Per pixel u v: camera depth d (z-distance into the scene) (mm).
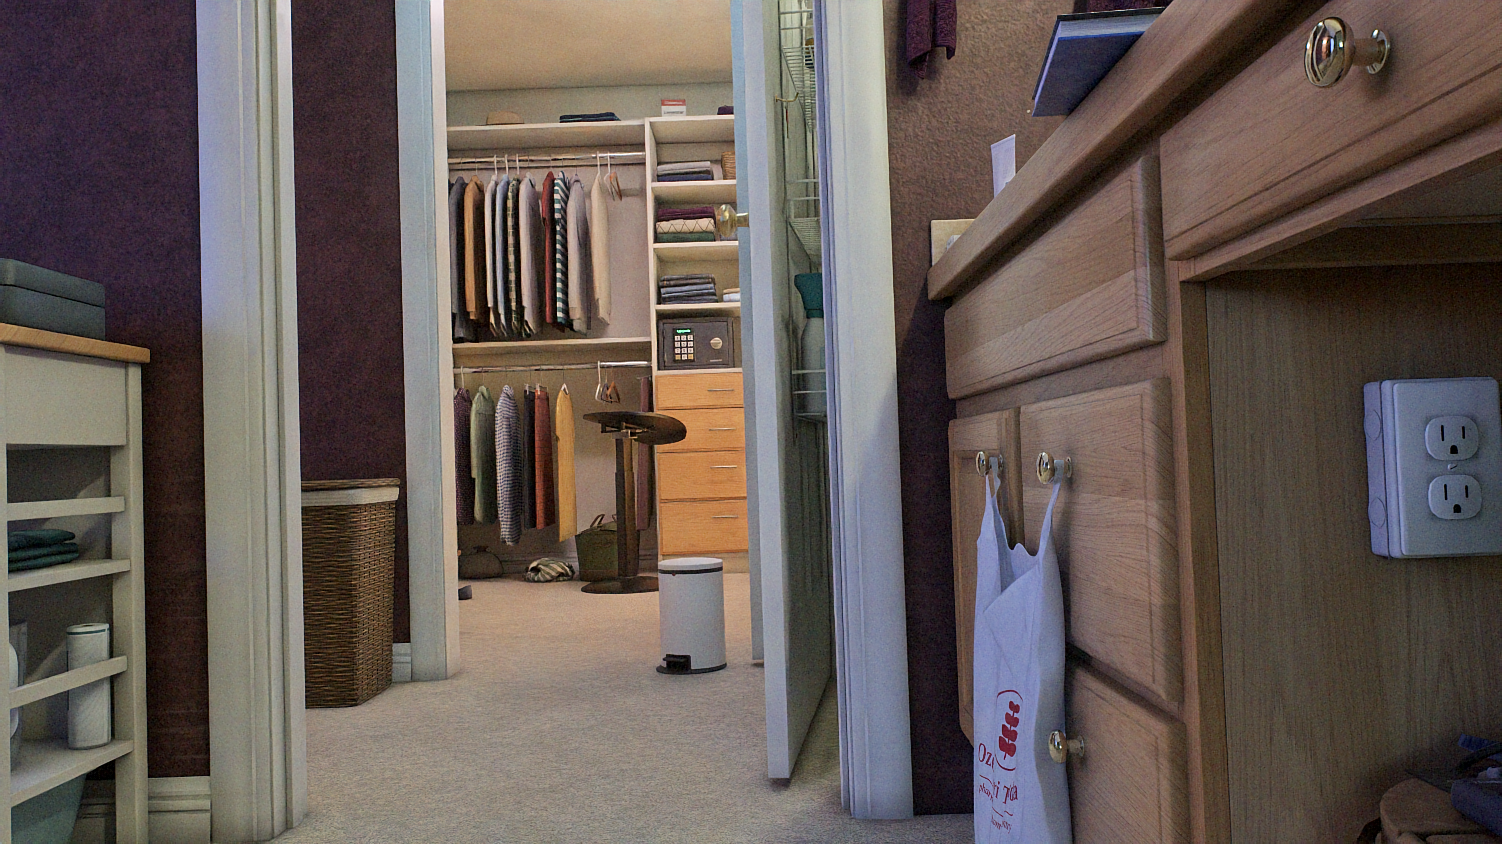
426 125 2940
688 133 5558
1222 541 788
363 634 2643
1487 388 752
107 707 1609
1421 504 749
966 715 1598
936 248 1702
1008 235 1209
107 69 1721
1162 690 813
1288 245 657
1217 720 784
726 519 5258
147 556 1697
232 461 1688
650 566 5668
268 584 1695
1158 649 816
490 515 5409
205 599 1695
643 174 5747
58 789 1541
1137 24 763
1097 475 937
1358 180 554
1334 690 785
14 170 1716
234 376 1694
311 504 2589
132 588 1642
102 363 1594
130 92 1720
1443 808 670
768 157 1889
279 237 1753
